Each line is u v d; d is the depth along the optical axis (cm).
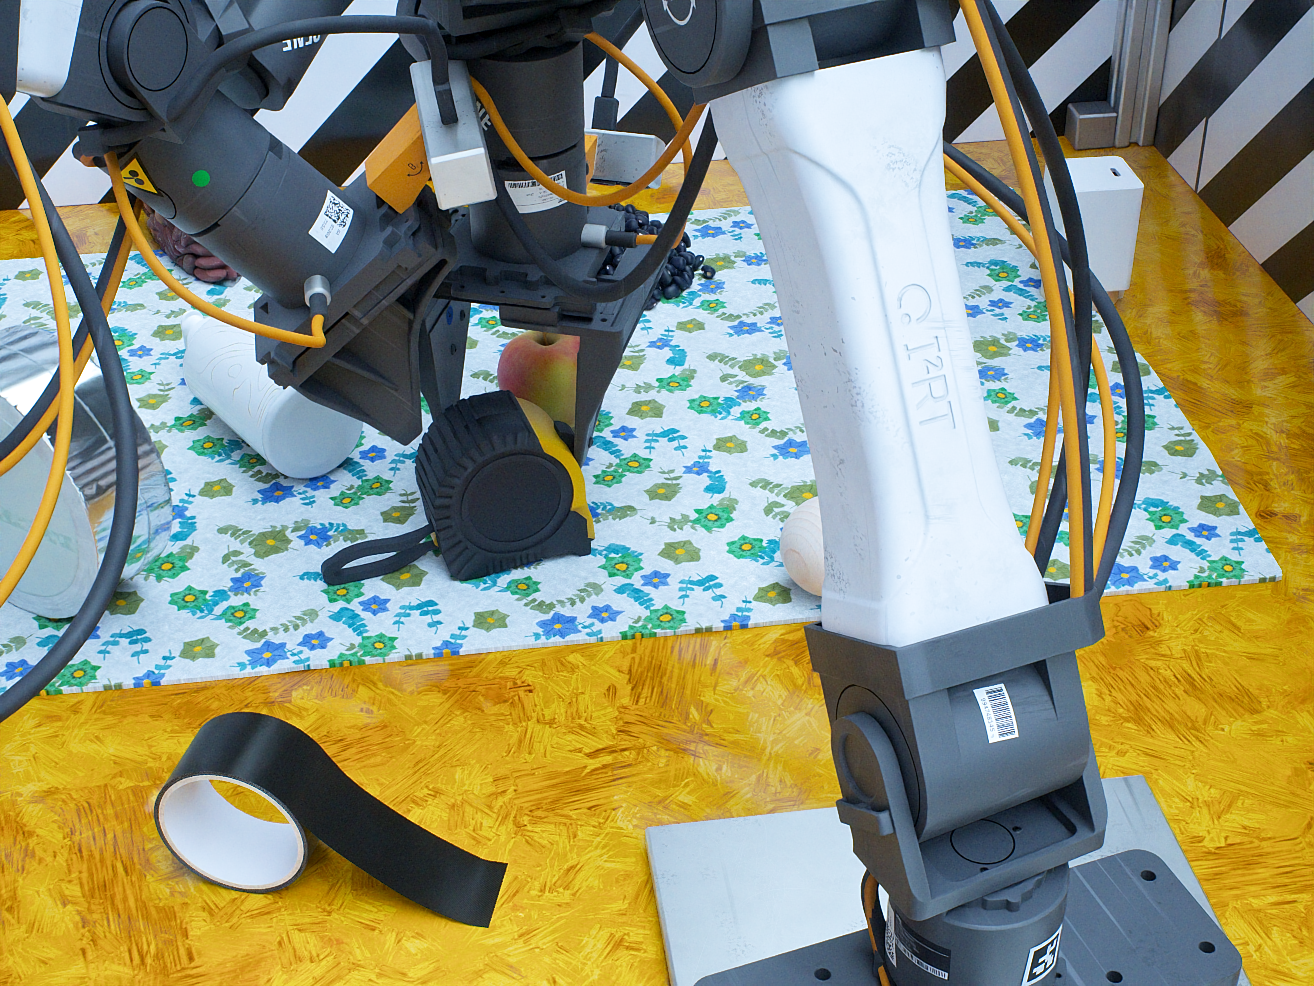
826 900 73.9
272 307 84.2
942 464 60.8
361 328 83.3
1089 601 61.7
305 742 75.4
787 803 80.1
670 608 91.3
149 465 87.2
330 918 75.0
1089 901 72.2
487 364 111.3
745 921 73.0
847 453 61.8
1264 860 76.8
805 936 72.3
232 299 119.3
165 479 88.2
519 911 75.2
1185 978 68.9
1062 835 65.6
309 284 80.5
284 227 79.3
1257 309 116.4
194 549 96.0
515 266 89.1
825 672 65.3
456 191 77.7
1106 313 77.9
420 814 79.9
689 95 133.8
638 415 106.2
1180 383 109.0
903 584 60.7
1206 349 112.3
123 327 116.1
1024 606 62.4
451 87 81.1
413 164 80.1
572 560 94.8
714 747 83.2
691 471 101.5
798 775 81.6
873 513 61.1
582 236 90.1
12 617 91.6
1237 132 123.0
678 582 93.0
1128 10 132.3
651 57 131.9
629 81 132.7
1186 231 125.7
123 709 86.1
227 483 101.3
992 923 63.6
